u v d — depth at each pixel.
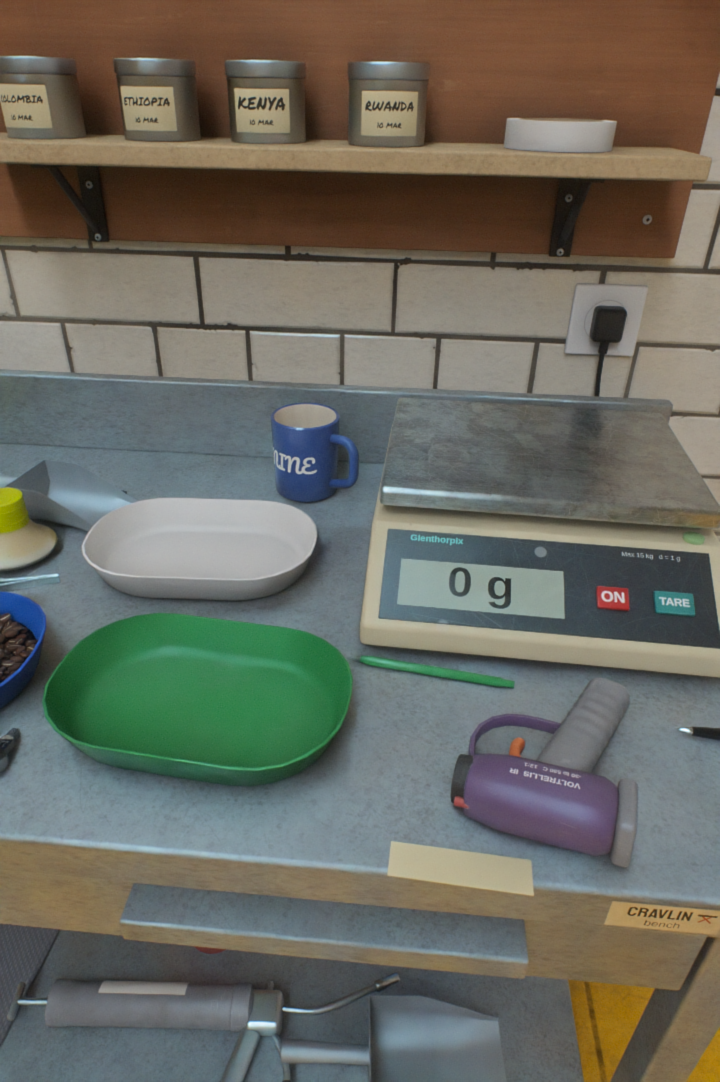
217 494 0.861
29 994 1.033
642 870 0.452
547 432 0.748
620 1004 1.219
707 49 0.702
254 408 0.912
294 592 0.696
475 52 0.719
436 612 0.601
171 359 0.942
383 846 0.464
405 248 0.825
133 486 0.875
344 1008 1.023
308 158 0.668
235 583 0.655
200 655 0.610
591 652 0.585
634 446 0.722
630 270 0.834
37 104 0.689
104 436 0.952
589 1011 1.209
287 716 0.554
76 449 0.961
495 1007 1.027
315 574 0.722
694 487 0.648
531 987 1.051
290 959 1.080
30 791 0.496
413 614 0.601
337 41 0.725
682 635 0.581
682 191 0.769
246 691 0.577
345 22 0.716
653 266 0.829
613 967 0.561
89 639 0.582
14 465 0.918
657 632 0.583
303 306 0.889
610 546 0.623
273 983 1.019
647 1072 0.644
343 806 0.489
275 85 0.672
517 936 0.521
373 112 0.667
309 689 0.580
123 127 0.715
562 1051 0.982
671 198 0.774
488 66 0.725
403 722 0.555
